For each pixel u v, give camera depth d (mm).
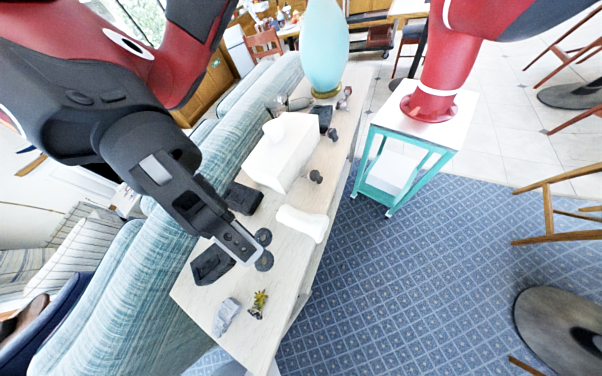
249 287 303
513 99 1151
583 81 1053
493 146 1018
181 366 467
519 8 158
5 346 630
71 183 1366
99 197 1641
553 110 1005
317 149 427
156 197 75
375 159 997
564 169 809
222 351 885
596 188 728
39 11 75
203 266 314
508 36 184
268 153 348
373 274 886
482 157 1007
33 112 61
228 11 171
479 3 186
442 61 338
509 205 823
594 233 463
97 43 90
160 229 347
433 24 287
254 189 383
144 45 144
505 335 586
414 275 824
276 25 1347
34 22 73
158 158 78
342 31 357
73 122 75
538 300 589
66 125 73
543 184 671
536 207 769
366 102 1607
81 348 250
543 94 1071
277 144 355
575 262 623
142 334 304
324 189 363
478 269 741
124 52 111
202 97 2414
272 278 300
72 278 759
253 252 110
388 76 1745
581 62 1128
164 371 387
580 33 1303
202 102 2459
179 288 341
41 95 61
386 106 538
